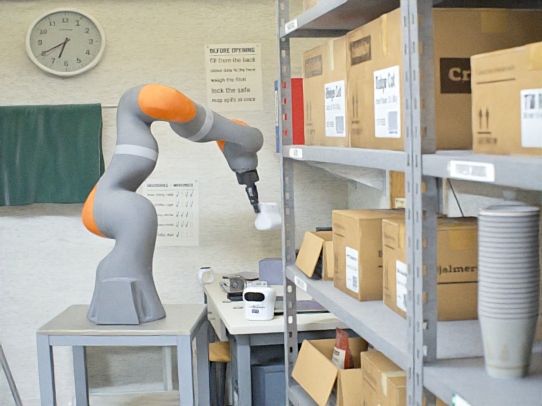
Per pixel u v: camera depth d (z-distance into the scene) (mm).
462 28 1728
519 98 1322
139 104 3039
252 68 3894
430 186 1547
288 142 2742
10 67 3749
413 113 1527
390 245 2024
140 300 2952
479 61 1447
